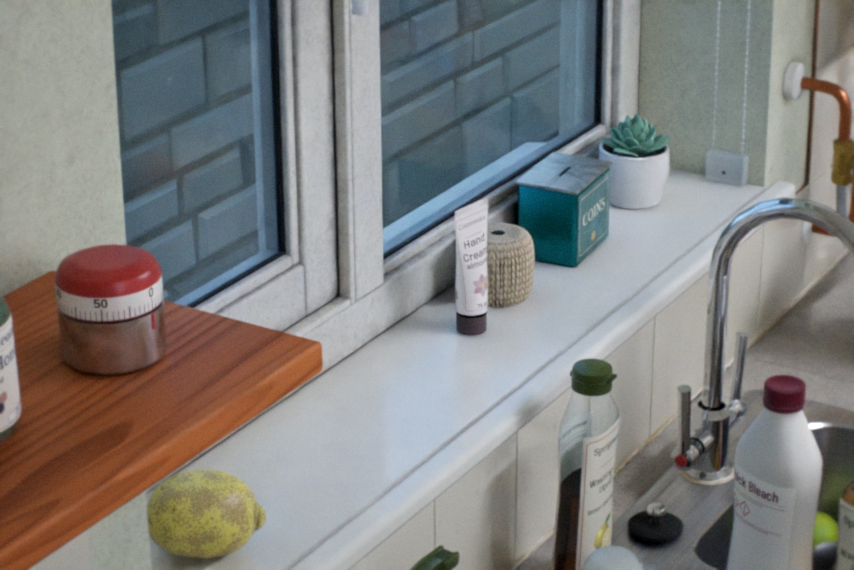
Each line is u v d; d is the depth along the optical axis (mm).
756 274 2425
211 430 1111
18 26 1226
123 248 1164
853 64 2590
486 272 2023
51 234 1296
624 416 2159
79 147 1303
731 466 2161
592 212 2204
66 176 1297
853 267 2674
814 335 2481
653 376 2207
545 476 2016
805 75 2410
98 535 1406
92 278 1131
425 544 1821
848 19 2538
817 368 2396
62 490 1030
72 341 1147
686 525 2061
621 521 2067
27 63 1241
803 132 2495
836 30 2505
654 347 2193
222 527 1609
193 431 1096
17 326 1214
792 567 1799
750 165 2410
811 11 2436
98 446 1074
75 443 1077
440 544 1848
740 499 1810
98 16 1291
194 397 1127
